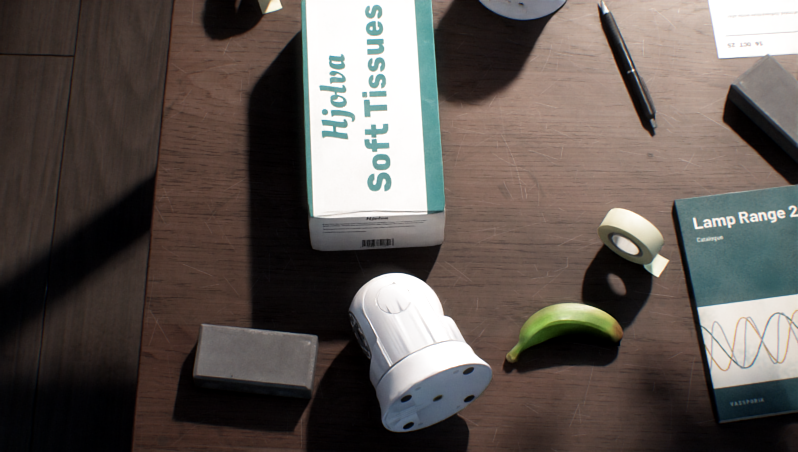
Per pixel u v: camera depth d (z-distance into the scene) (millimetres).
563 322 1782
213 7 1934
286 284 1822
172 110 1891
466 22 1928
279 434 1767
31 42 2761
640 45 1919
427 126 1805
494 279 1824
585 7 1935
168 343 1800
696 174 1866
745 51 1916
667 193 1858
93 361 2579
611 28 1916
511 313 1812
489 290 1820
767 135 1882
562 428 1769
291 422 1771
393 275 1746
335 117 1808
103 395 2561
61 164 2693
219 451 1760
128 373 2572
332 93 1818
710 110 1892
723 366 1783
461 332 1804
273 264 1830
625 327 1806
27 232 2649
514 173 1866
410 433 1767
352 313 1748
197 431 1767
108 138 2703
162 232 1842
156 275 1825
